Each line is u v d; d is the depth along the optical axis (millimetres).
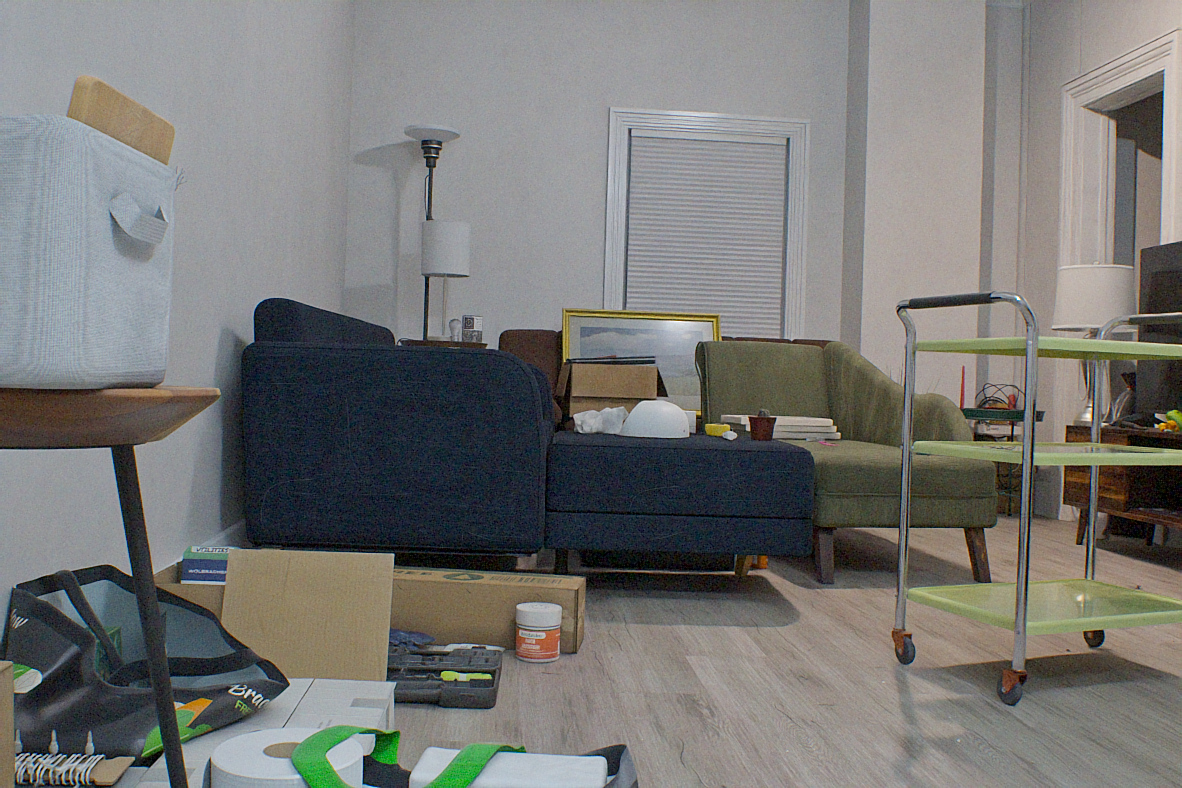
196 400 1023
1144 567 3859
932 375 5500
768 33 5720
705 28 5688
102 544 1963
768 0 5717
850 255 5651
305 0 3993
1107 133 5237
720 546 2923
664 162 5688
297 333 2900
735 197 5727
